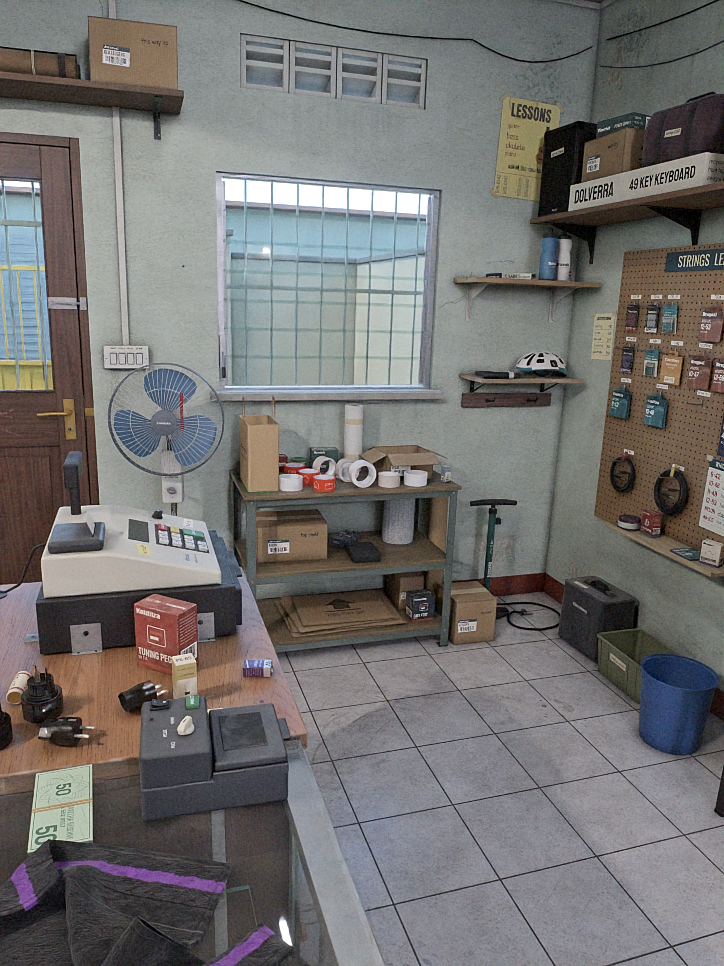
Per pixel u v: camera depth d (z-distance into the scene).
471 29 2.997
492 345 3.387
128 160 2.737
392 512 3.210
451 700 2.737
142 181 2.770
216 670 1.146
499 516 3.633
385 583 3.532
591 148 2.858
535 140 3.200
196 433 2.633
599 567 3.346
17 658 1.161
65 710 1.020
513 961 1.636
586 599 3.083
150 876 0.724
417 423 3.371
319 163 2.950
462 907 1.784
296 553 2.983
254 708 0.919
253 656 1.195
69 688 1.078
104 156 2.709
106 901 0.683
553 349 3.490
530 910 1.780
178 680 1.021
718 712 2.669
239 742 0.844
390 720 2.592
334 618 3.101
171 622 1.099
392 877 1.873
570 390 3.510
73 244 2.754
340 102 2.915
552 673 2.964
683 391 2.747
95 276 2.804
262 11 2.746
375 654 3.081
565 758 2.399
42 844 0.740
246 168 2.871
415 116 3.018
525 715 2.649
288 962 0.630
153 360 2.948
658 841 2.029
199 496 3.146
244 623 1.317
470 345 3.354
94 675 1.118
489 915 1.762
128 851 0.756
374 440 3.328
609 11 3.083
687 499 2.752
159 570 1.203
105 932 0.638
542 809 2.148
